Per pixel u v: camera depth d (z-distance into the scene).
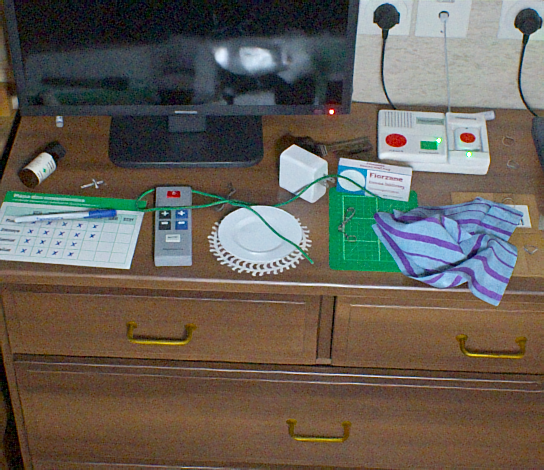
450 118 1.860
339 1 1.685
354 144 1.848
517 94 1.939
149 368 1.760
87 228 1.696
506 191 1.779
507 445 1.846
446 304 1.647
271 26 1.709
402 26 1.852
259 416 1.821
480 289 1.615
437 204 1.753
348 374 1.755
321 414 1.812
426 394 1.772
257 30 1.713
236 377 1.766
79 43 1.718
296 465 1.926
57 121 1.874
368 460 1.884
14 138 2.005
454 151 1.795
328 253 1.667
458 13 1.831
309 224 1.713
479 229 1.703
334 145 1.839
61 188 1.764
